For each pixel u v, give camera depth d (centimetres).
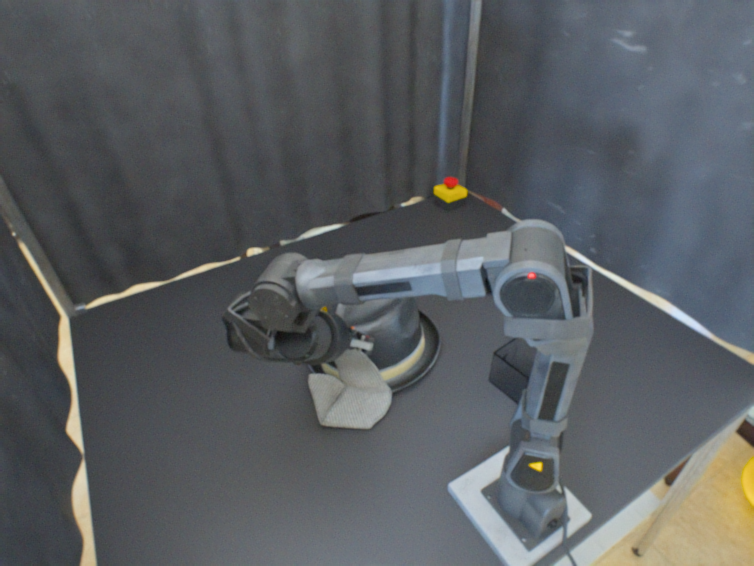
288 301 51.0
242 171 111.5
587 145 106.9
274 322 53.7
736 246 87.5
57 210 95.8
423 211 138.5
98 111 89.6
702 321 97.7
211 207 111.1
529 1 107.6
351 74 113.7
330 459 76.2
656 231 99.5
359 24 108.1
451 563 63.6
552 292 40.6
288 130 112.2
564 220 120.1
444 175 146.1
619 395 84.8
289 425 81.4
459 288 44.9
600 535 114.2
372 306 90.3
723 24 76.7
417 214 137.2
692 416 80.9
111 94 89.6
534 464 55.6
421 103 127.9
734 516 139.3
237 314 57.2
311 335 57.3
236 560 64.5
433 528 67.3
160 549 65.9
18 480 54.8
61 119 88.5
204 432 80.7
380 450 77.2
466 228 130.5
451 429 80.0
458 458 75.8
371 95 118.4
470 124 135.8
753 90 76.9
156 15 86.8
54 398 80.0
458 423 80.9
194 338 98.8
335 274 49.1
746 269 86.6
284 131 111.4
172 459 76.8
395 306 86.9
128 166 97.2
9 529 49.8
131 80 90.5
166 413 84.0
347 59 111.2
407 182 139.0
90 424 82.5
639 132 94.9
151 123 96.3
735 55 76.8
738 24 75.0
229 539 66.7
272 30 98.9
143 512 70.1
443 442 78.1
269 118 107.5
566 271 47.2
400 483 72.7
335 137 119.1
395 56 116.5
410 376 89.2
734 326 91.7
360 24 108.2
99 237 102.3
